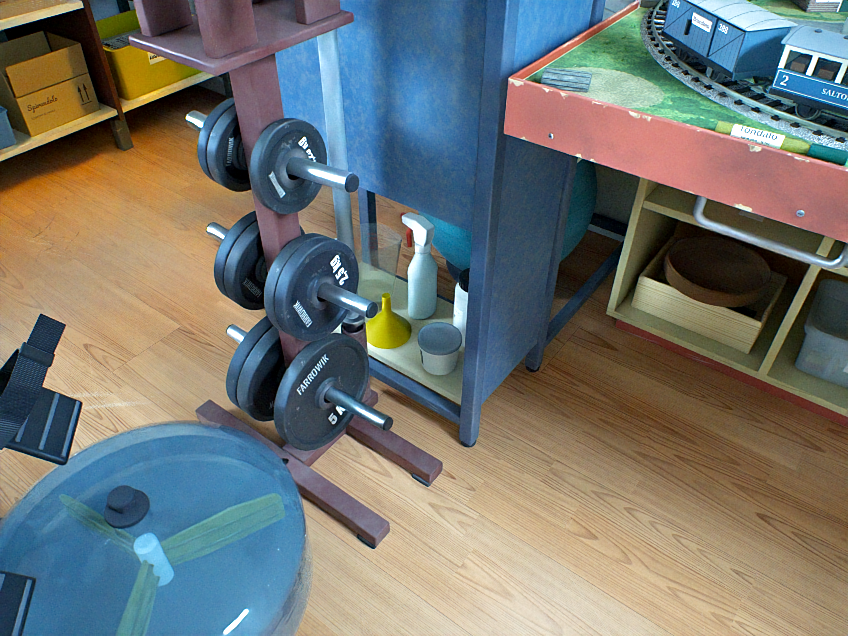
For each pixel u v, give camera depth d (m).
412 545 1.167
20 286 1.708
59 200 2.020
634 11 0.921
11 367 0.923
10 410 0.829
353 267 1.031
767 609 1.083
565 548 1.163
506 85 0.838
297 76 1.056
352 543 1.170
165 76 2.269
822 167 0.579
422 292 1.417
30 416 0.908
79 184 2.091
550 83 0.719
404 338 1.411
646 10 0.924
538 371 1.484
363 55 0.950
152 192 2.055
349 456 1.310
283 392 1.077
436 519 1.206
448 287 1.707
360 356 1.205
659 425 1.369
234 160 0.902
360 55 0.953
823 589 1.108
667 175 0.670
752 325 1.381
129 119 2.439
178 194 2.047
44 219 1.941
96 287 1.705
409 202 1.057
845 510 1.221
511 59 0.821
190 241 1.859
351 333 1.233
